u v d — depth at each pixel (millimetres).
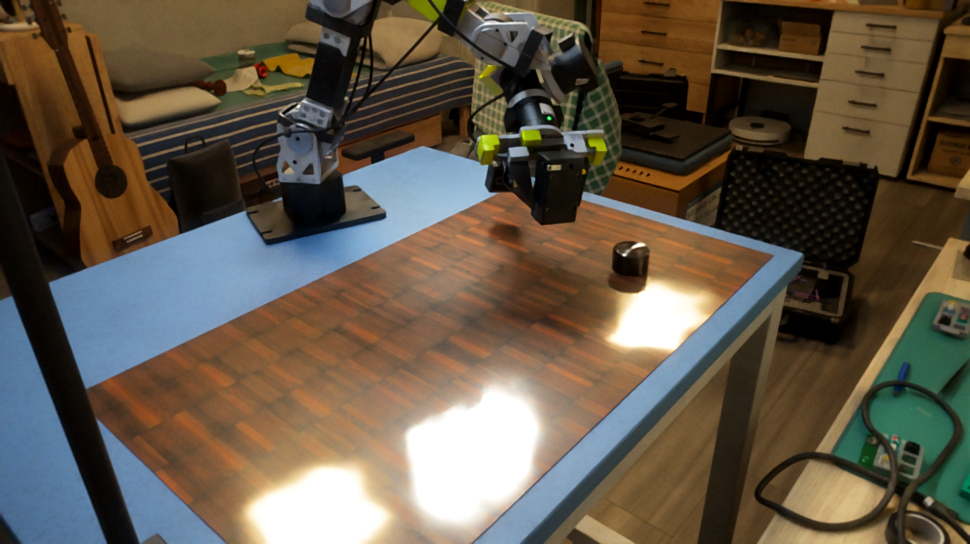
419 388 693
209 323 805
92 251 2422
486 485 580
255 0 4243
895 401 899
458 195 1124
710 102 3971
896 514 721
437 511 557
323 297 850
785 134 3965
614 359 729
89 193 2396
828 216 2515
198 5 3992
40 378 720
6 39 2324
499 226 1017
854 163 2408
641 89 3639
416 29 3873
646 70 4265
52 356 394
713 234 984
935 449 823
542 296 843
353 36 897
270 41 4399
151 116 2868
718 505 1118
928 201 3275
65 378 403
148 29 3825
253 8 4248
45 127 2490
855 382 2114
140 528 548
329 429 643
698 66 4044
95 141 2392
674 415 747
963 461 805
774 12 4051
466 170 1221
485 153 842
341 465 603
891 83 3325
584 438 628
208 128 2970
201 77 3066
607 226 1011
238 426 649
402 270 906
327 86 932
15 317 824
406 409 666
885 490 773
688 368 715
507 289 859
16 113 2907
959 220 3090
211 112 3090
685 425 1961
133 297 860
